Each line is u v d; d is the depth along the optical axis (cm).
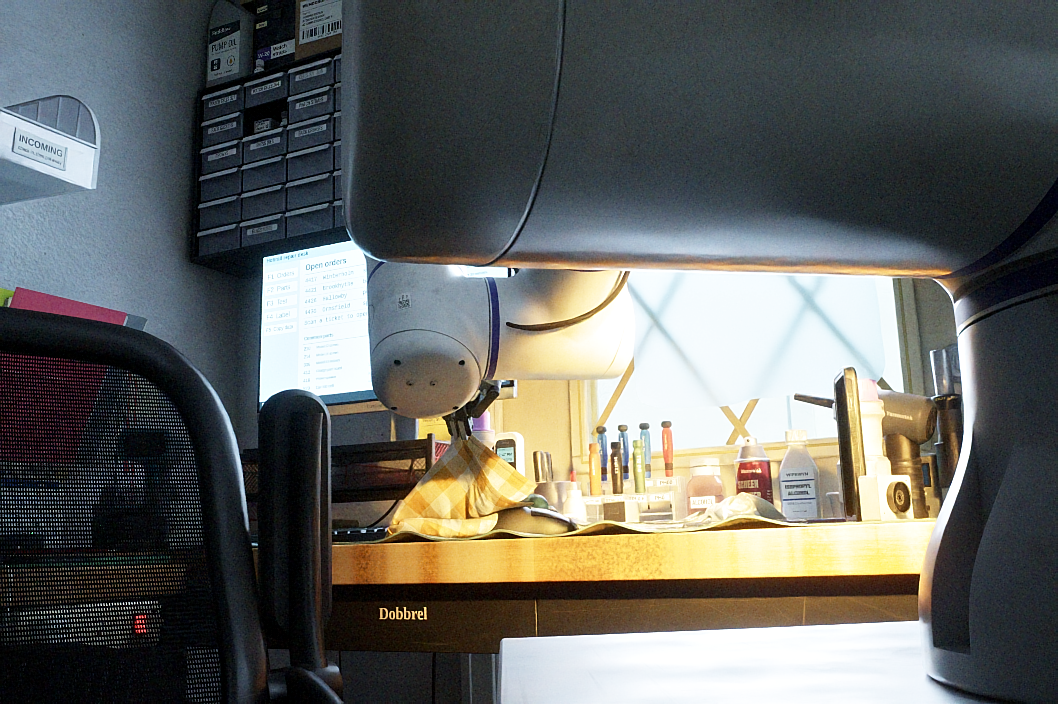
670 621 97.3
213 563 95.5
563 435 192.2
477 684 187.5
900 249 26.2
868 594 89.6
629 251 25.3
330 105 207.9
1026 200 24.7
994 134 23.0
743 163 22.5
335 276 177.6
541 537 109.6
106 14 204.3
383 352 88.3
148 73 213.2
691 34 20.4
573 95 20.7
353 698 200.6
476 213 23.0
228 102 227.5
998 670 25.2
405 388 89.9
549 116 20.9
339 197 204.0
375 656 199.8
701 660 37.0
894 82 21.8
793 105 21.7
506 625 105.0
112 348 102.7
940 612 28.9
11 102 181.7
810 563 90.2
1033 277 27.2
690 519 119.4
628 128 21.4
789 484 140.9
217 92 220.9
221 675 90.2
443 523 116.3
